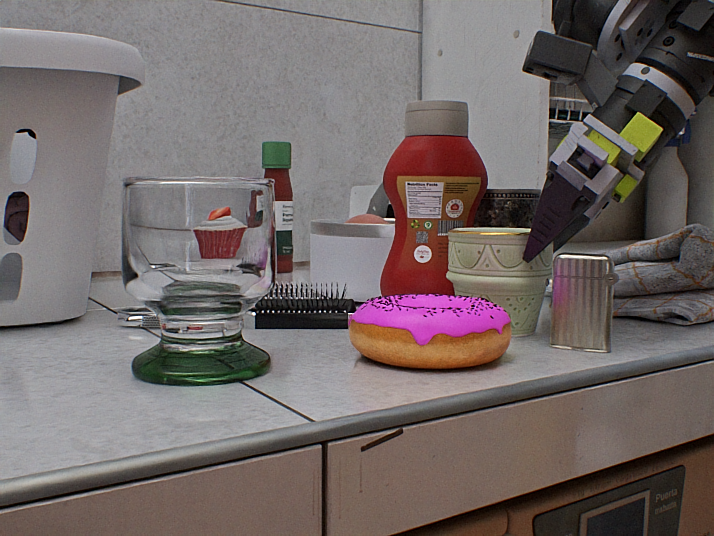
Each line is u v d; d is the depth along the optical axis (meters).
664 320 0.597
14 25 0.811
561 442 0.409
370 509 0.338
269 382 0.396
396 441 0.343
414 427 0.349
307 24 1.015
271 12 0.983
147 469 0.278
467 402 0.368
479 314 0.426
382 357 0.428
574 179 0.463
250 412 0.341
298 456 0.314
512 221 0.624
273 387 0.385
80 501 0.264
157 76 0.906
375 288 0.661
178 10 0.913
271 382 0.396
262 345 0.493
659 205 1.345
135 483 0.276
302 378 0.405
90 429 0.313
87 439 0.301
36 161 0.520
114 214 0.892
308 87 1.025
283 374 0.413
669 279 0.612
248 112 0.978
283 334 0.532
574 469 0.418
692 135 1.362
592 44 0.557
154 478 0.280
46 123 0.518
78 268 0.562
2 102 0.499
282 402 0.360
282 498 0.312
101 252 0.888
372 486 0.338
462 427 0.366
